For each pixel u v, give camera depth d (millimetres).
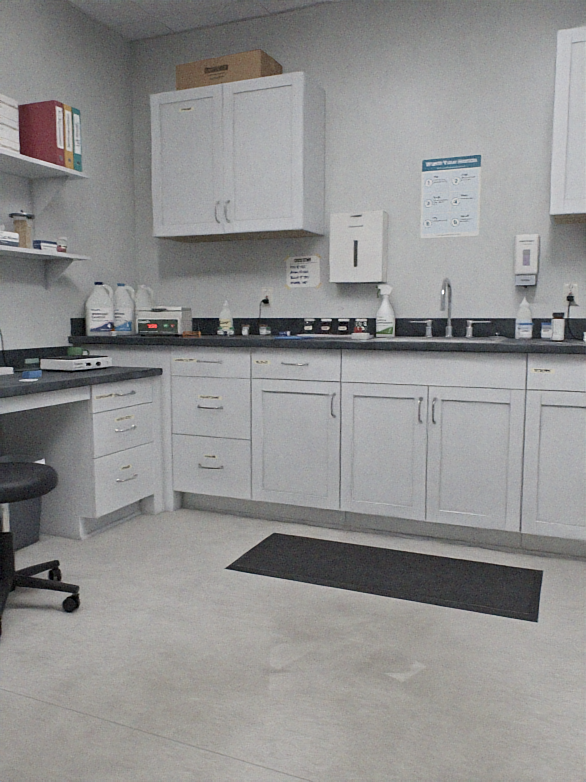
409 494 2967
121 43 3904
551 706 1744
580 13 3033
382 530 3123
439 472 2896
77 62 3571
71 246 3590
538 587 2498
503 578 2566
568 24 3056
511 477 2777
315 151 3440
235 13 3605
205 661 1971
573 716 1700
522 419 2736
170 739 1608
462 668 1932
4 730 1643
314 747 1578
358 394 3008
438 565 2700
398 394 2934
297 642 2085
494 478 2813
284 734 1627
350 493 3071
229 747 1578
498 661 1971
